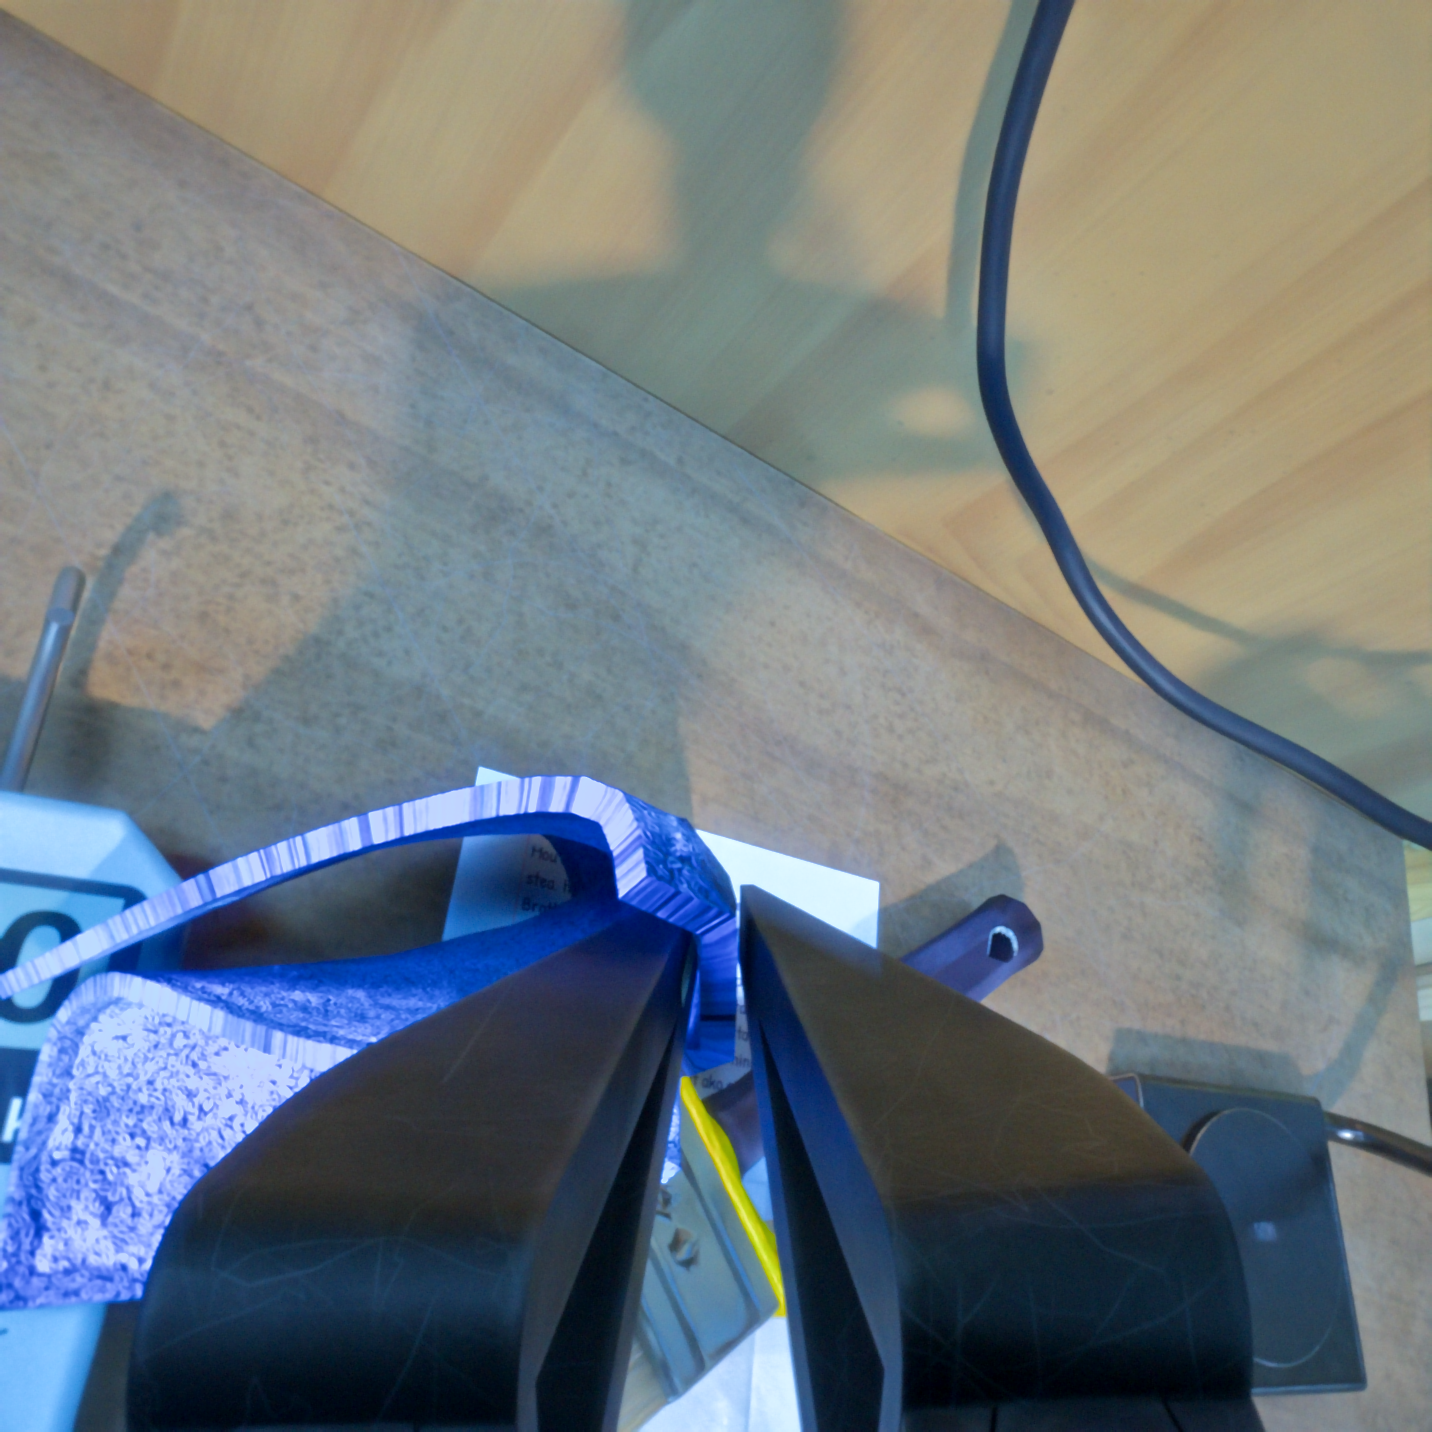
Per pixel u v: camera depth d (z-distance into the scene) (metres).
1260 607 0.441
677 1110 0.256
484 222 0.354
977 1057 0.090
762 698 0.382
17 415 0.288
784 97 0.308
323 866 0.251
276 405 0.326
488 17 0.303
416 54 0.314
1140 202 0.316
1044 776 0.441
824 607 0.411
